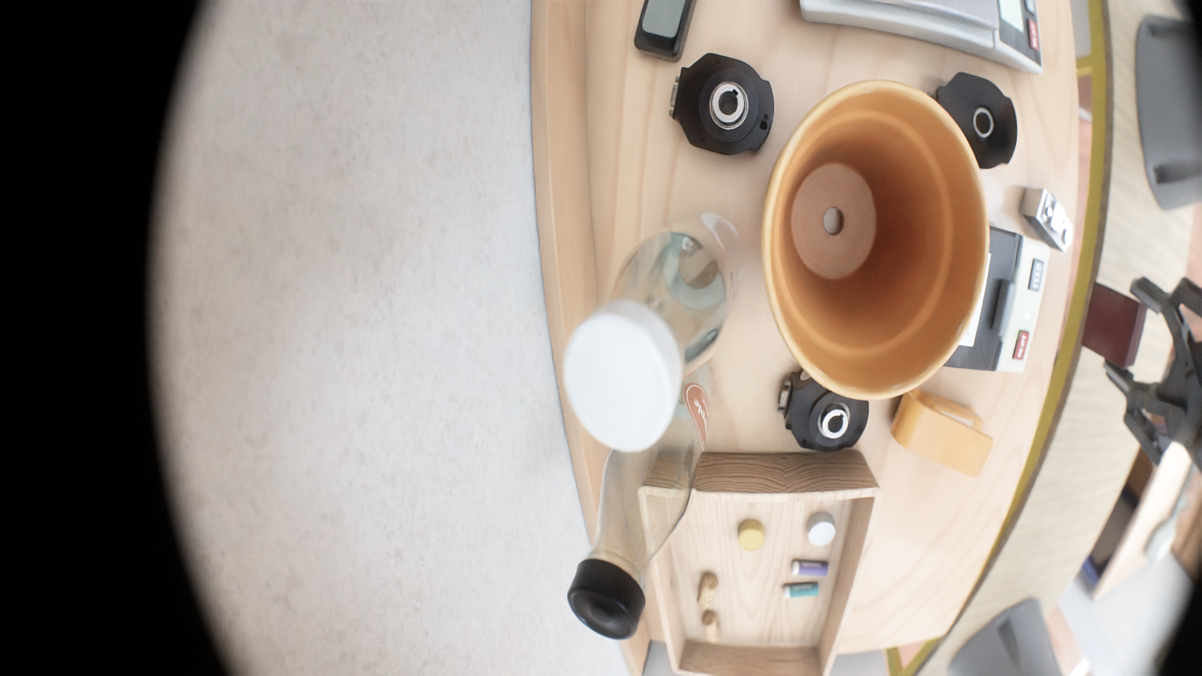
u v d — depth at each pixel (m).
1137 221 0.167
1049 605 0.317
